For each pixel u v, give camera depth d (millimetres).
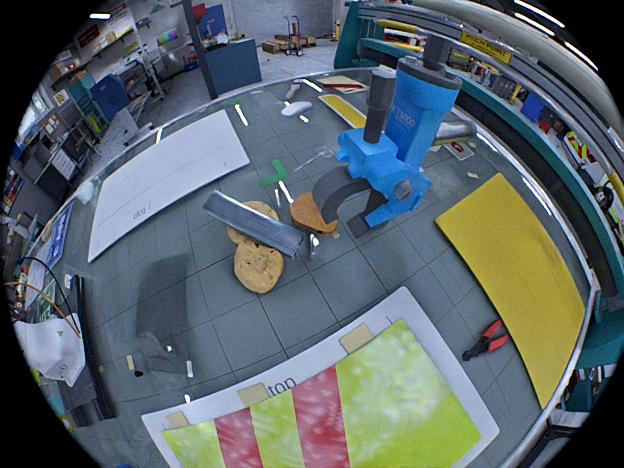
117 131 2632
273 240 291
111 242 349
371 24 661
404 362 258
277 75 2936
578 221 271
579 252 335
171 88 3421
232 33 4013
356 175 196
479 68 4421
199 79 3393
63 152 1333
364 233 354
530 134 334
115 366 223
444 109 138
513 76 249
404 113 168
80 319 224
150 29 2275
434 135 182
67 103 1366
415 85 127
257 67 2555
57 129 1267
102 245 344
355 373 253
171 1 1854
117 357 235
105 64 2094
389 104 141
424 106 139
